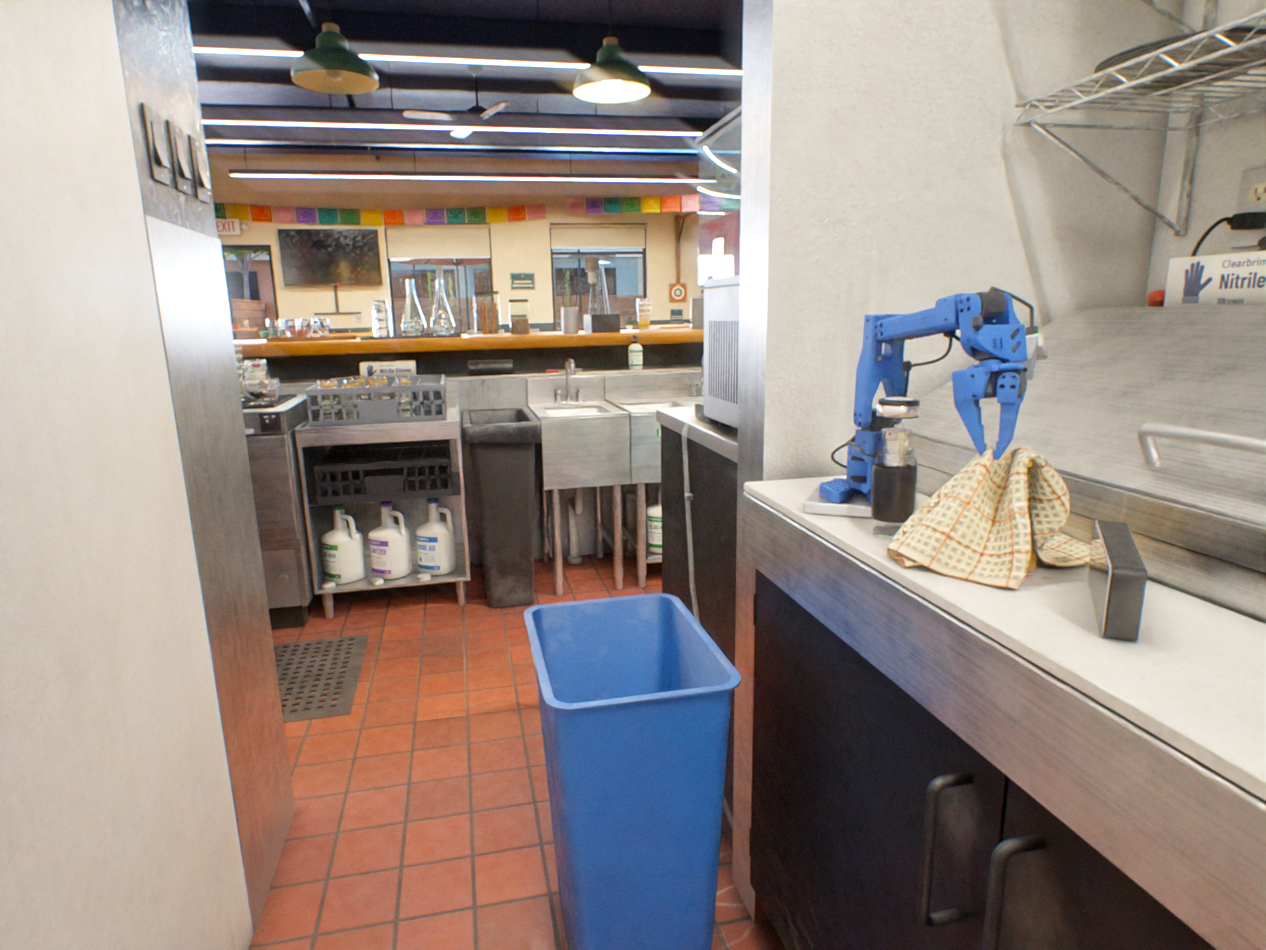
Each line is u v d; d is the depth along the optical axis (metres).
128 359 1.079
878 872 0.930
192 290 1.360
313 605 3.136
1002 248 1.268
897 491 0.887
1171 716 0.508
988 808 0.718
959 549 0.783
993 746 0.667
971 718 0.695
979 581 0.753
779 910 1.260
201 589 1.309
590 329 3.614
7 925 0.724
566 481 3.054
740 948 1.404
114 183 1.072
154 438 1.151
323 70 3.300
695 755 1.139
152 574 1.110
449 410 3.312
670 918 1.209
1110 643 0.618
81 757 0.879
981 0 1.172
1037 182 1.256
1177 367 0.940
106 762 0.936
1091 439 0.889
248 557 1.593
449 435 2.918
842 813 1.013
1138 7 1.228
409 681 2.462
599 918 1.180
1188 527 0.711
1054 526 0.777
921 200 1.220
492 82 7.047
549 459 3.020
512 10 5.393
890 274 1.236
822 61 1.141
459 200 10.099
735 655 1.461
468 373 3.620
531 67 6.646
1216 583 0.696
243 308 13.717
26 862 0.760
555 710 1.090
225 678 1.395
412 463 2.919
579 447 3.035
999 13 1.182
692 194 10.723
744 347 1.309
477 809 1.816
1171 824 0.499
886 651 0.830
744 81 1.231
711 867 1.202
